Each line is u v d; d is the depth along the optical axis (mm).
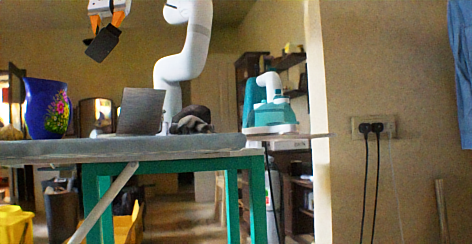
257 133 951
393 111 1361
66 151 697
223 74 5807
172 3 1223
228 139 753
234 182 1390
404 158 1358
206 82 5722
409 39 1393
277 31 4814
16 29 6218
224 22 6740
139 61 6675
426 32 1410
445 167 1390
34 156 692
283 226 3002
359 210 1314
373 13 1372
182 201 5745
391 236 1331
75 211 3077
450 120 1406
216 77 5774
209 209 5008
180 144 736
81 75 6481
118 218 3005
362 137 1322
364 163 1327
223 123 5757
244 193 3804
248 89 1076
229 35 6989
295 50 3996
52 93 795
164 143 729
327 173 1322
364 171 1326
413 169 1363
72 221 3057
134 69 6651
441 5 1433
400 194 1347
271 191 1162
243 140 769
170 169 1014
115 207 3745
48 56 6394
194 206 5273
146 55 6703
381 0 1382
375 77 1356
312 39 1410
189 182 8125
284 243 3004
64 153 698
